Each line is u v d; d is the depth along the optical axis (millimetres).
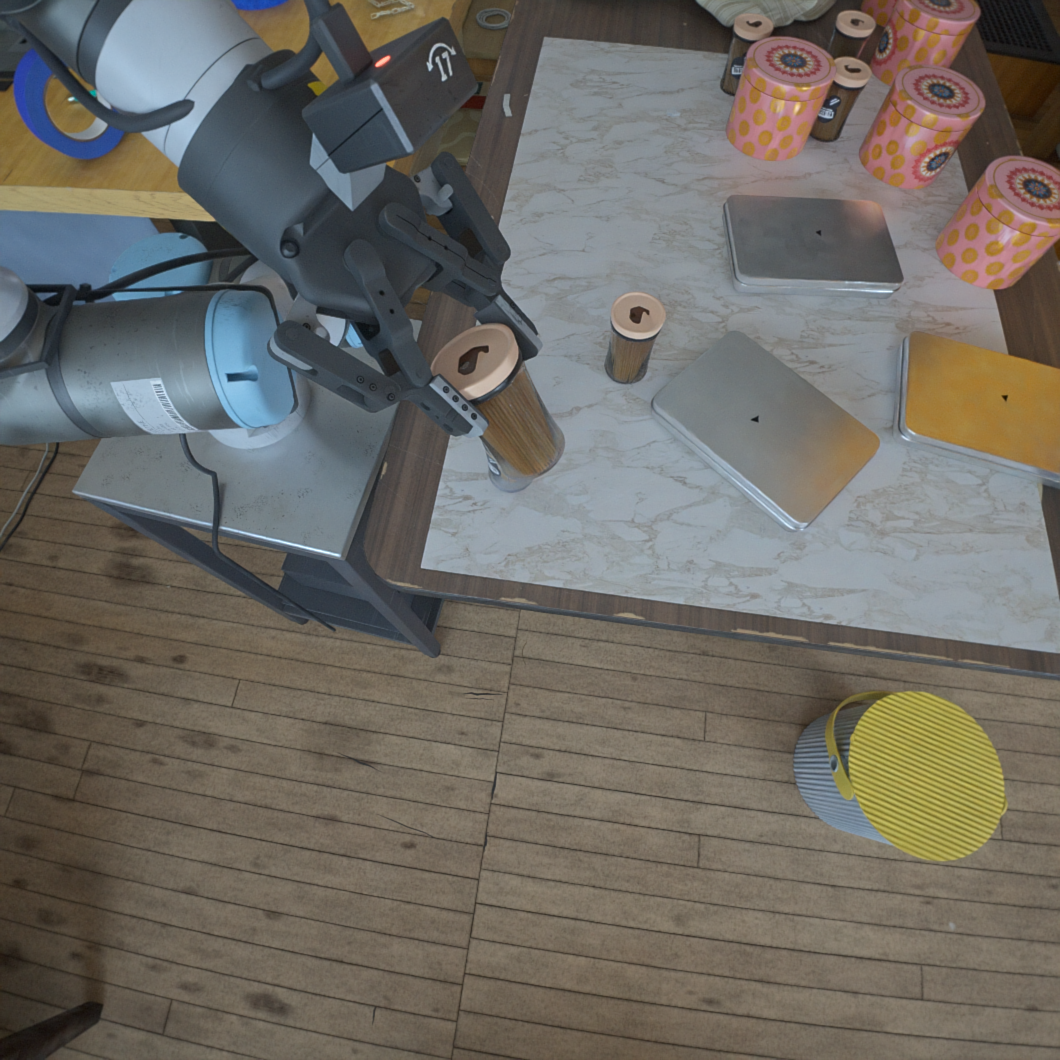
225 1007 989
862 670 1208
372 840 1094
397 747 1158
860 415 583
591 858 1081
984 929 1024
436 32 172
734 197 665
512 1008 991
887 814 878
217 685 1203
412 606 1110
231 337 283
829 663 1214
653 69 802
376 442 646
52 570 1300
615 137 744
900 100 641
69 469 1399
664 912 1046
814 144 741
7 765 1141
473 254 309
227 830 1100
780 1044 965
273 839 1094
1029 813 1098
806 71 651
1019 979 992
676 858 1080
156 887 1061
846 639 499
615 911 1048
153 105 206
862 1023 974
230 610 1264
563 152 733
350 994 999
